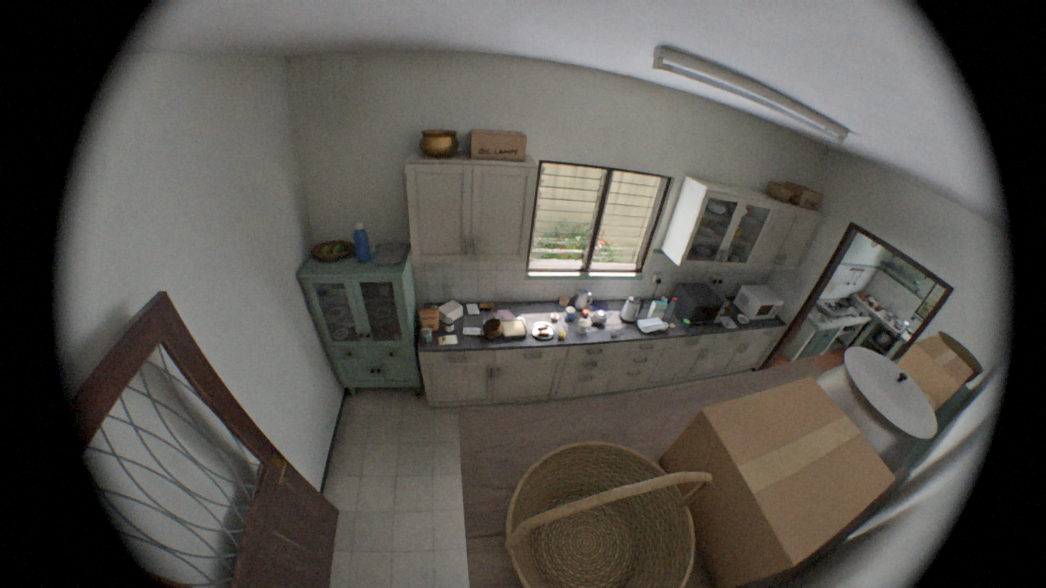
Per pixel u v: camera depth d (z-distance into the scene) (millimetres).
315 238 2162
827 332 3616
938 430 709
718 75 905
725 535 387
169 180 776
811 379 555
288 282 1790
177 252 856
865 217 2170
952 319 1406
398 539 1809
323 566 1434
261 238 1468
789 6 306
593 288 2973
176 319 736
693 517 467
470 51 1642
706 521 434
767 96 967
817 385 540
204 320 1017
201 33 541
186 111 790
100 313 509
